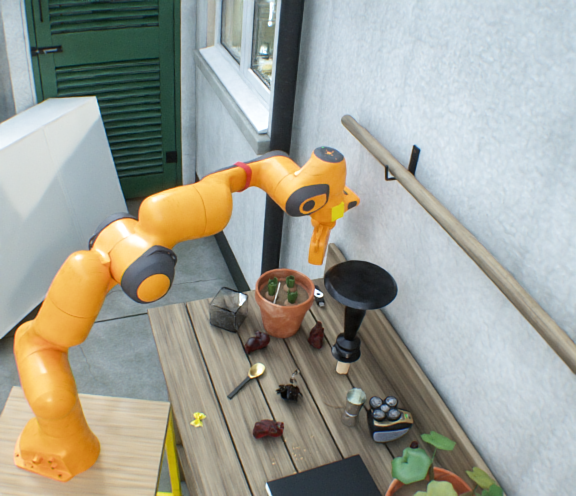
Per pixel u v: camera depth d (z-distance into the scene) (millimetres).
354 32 1329
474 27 923
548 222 844
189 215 1063
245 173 1244
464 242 981
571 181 784
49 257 2600
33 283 2522
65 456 1239
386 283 1218
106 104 3024
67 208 2672
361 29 1295
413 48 1111
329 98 1527
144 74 3015
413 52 1113
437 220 1048
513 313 956
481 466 1064
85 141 2721
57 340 1051
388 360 1379
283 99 1682
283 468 1176
